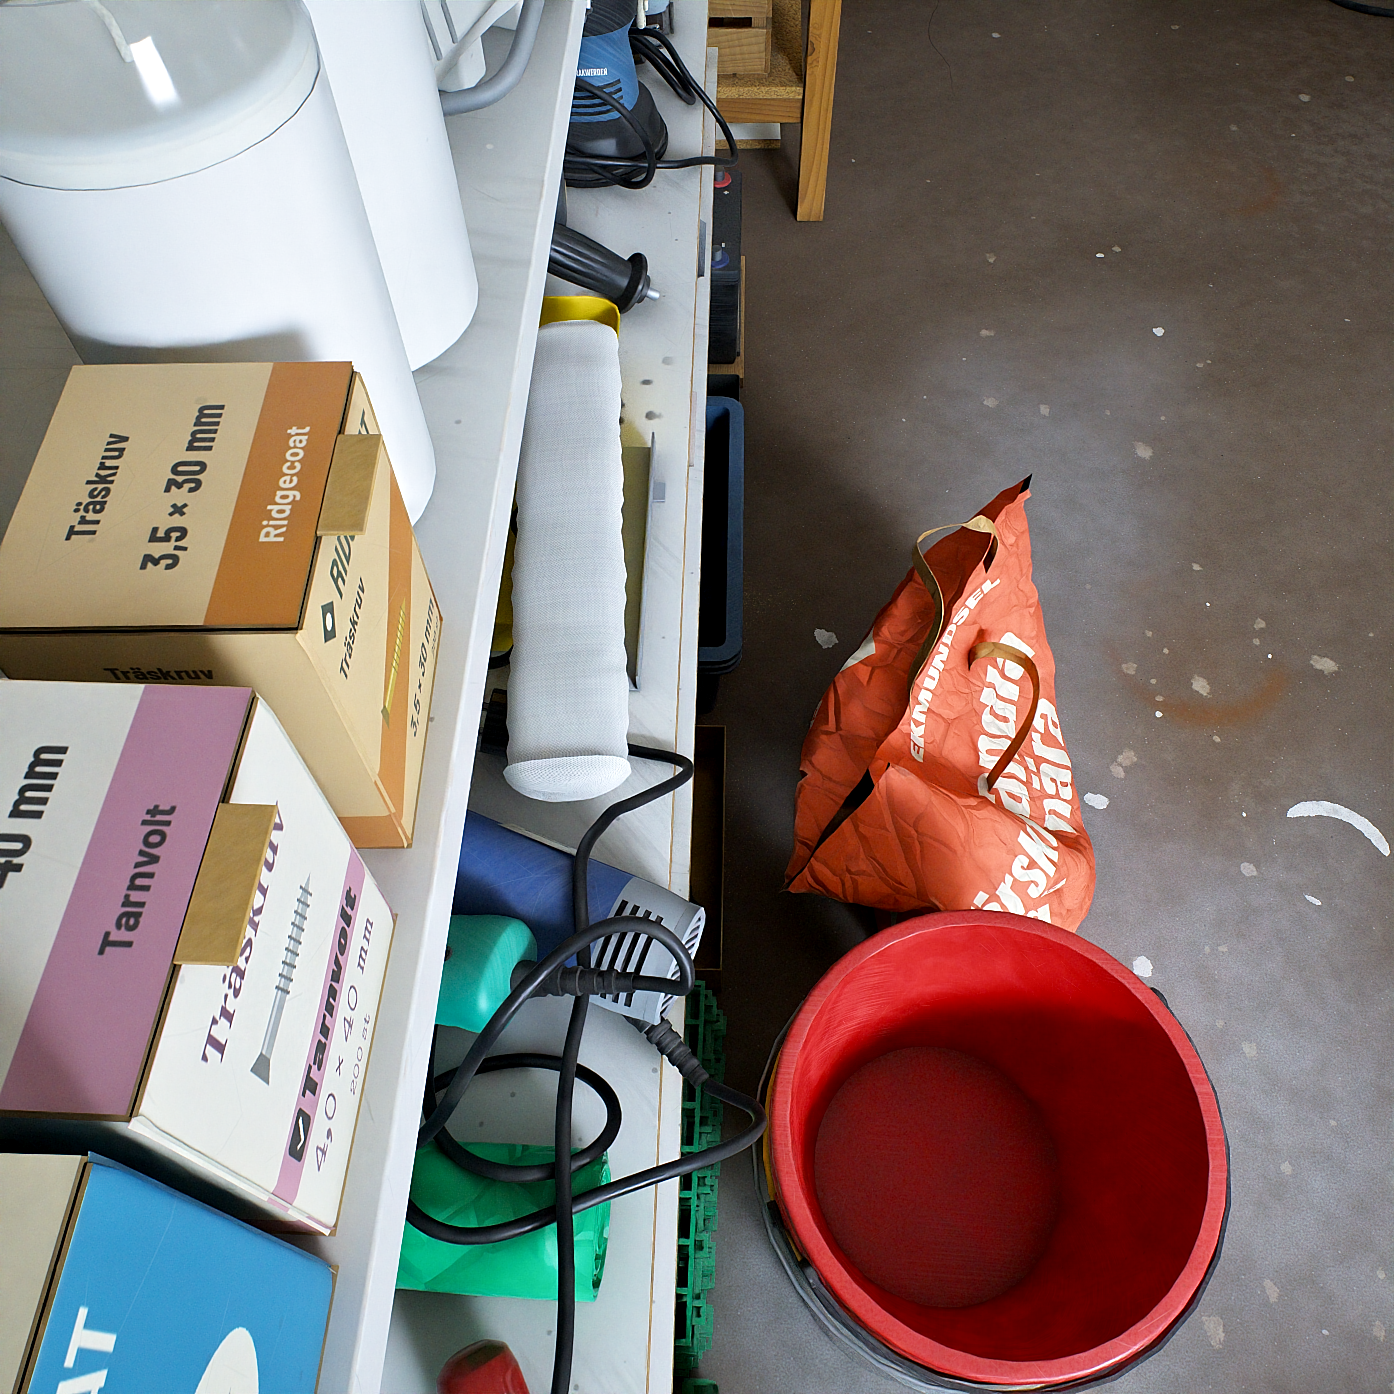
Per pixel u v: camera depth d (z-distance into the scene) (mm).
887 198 2053
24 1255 117
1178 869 1369
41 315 337
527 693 594
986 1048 1021
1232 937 1324
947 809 1035
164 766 158
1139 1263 799
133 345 219
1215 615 1563
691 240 899
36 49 205
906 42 2319
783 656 1537
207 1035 152
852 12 2381
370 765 217
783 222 2021
